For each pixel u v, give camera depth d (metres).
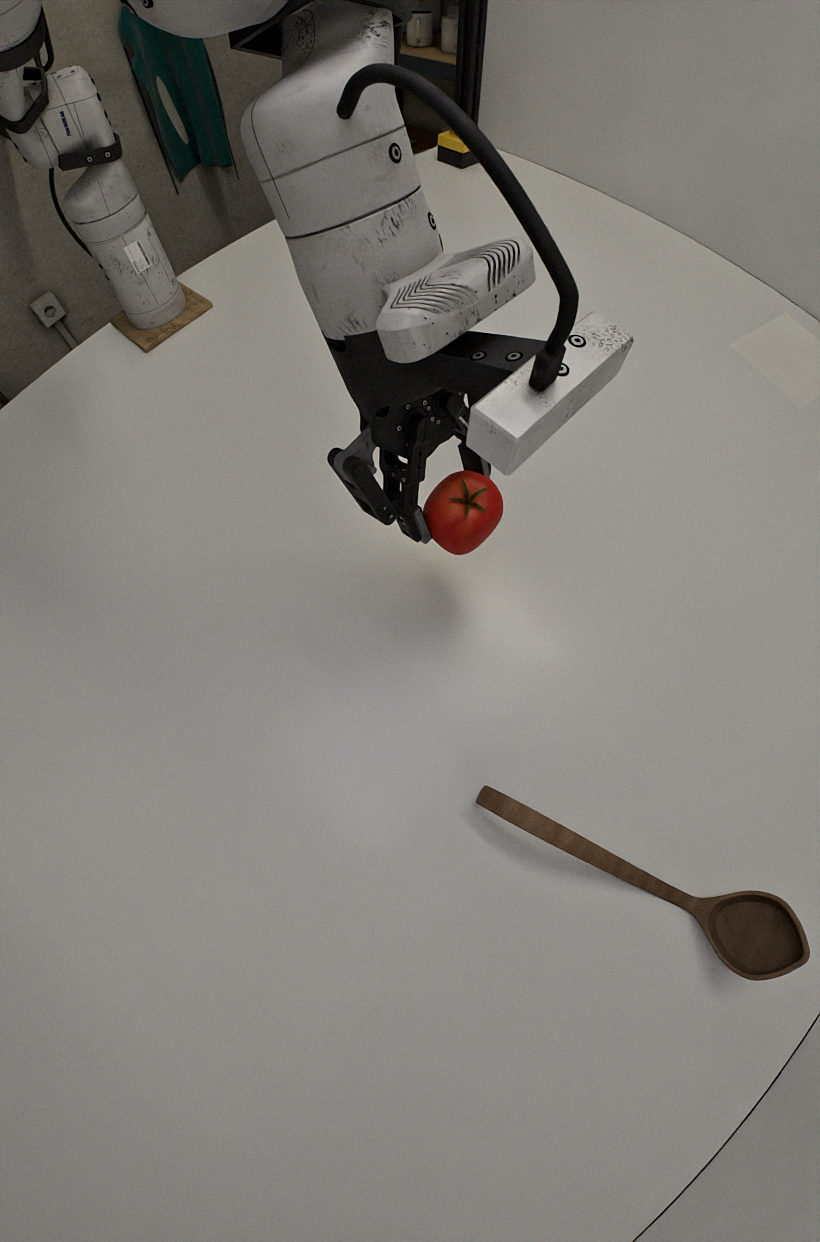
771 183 0.515
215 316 0.592
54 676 0.431
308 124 0.129
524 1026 0.339
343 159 0.141
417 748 0.414
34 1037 0.318
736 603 0.458
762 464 0.517
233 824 0.391
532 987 0.349
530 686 0.431
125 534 0.481
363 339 0.207
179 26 0.095
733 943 0.330
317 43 0.125
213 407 0.536
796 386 0.565
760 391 0.557
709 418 0.537
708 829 0.389
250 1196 0.281
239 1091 0.316
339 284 0.184
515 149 0.753
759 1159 0.253
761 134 0.468
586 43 0.507
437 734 0.418
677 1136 0.297
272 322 0.584
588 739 0.416
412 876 0.380
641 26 0.439
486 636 0.446
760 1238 0.191
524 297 0.601
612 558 0.472
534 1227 0.272
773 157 0.483
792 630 0.449
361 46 0.119
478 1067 0.327
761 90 0.417
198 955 0.355
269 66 1.058
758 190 0.538
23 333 1.159
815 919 0.357
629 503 0.494
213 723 0.419
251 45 0.131
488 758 0.411
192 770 0.405
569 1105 0.314
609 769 0.408
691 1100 0.309
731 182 0.557
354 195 0.153
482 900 0.374
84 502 0.495
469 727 0.420
